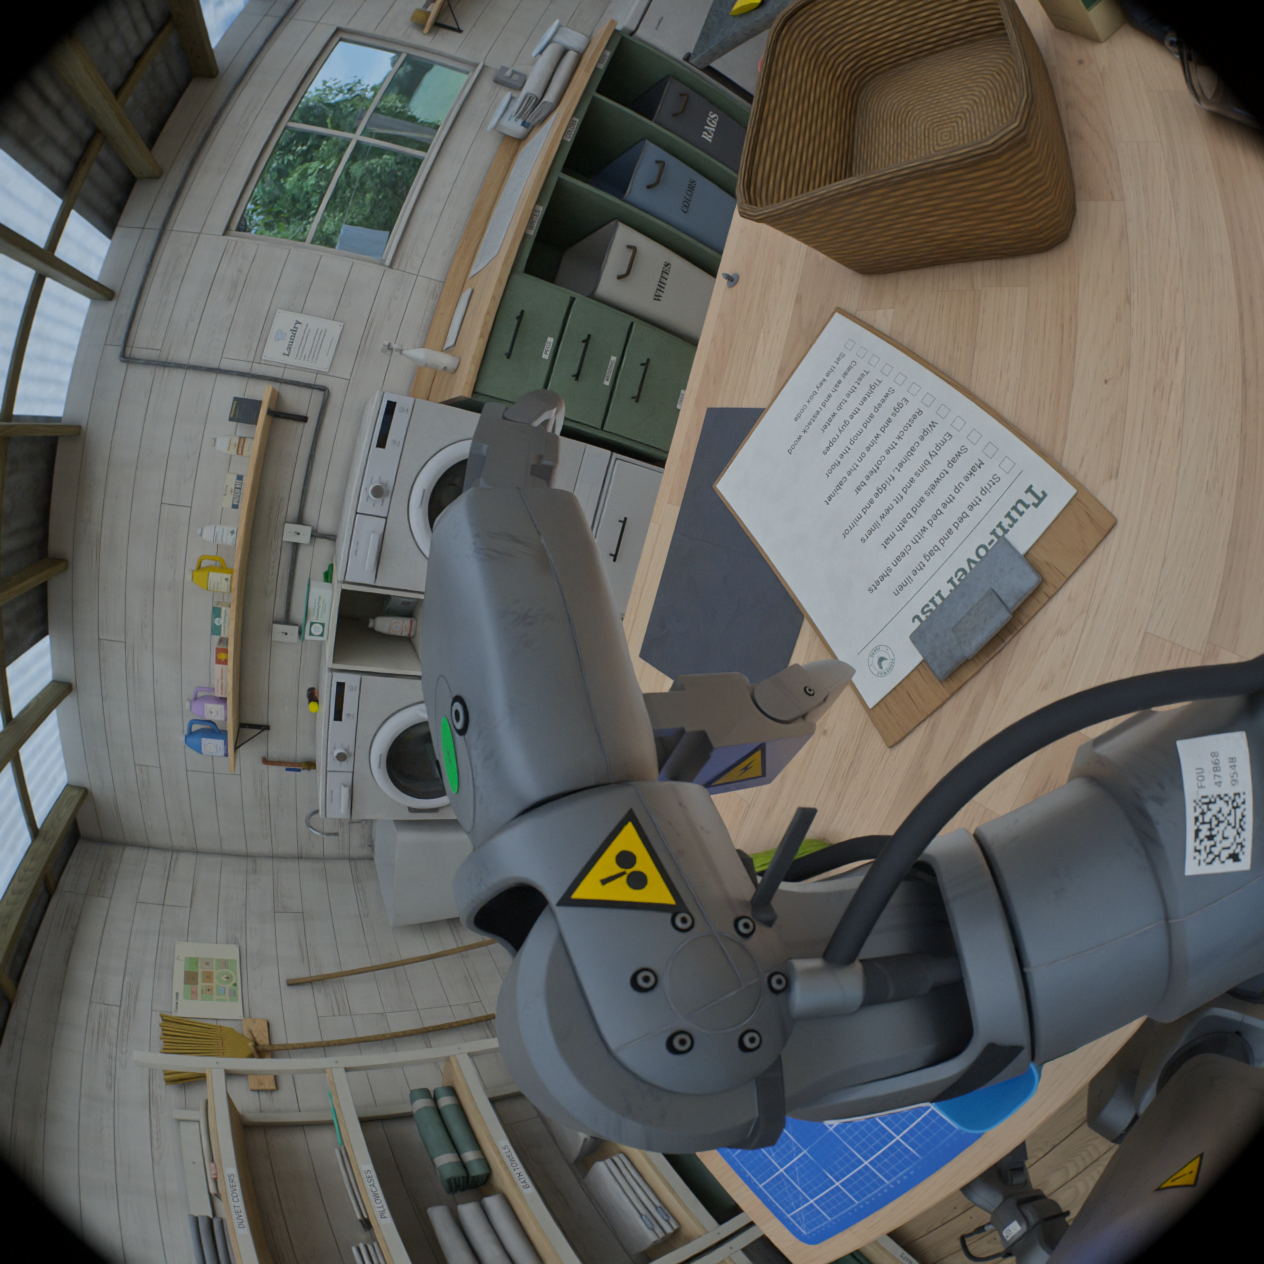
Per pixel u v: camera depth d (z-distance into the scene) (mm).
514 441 153
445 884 2122
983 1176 255
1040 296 262
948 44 251
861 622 389
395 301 1815
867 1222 240
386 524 1584
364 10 1091
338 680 1664
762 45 1468
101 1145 530
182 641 1787
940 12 214
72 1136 479
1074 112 185
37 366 972
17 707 1206
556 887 80
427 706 152
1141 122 138
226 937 1659
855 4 252
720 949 74
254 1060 930
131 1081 822
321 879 2257
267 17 890
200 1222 417
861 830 372
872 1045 69
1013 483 289
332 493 1963
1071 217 216
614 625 115
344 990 1695
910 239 304
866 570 389
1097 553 244
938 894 95
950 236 279
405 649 1984
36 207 582
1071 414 255
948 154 192
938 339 341
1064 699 65
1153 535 210
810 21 296
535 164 1392
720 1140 57
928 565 344
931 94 293
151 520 1584
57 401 1192
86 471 1359
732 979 70
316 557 2009
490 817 100
